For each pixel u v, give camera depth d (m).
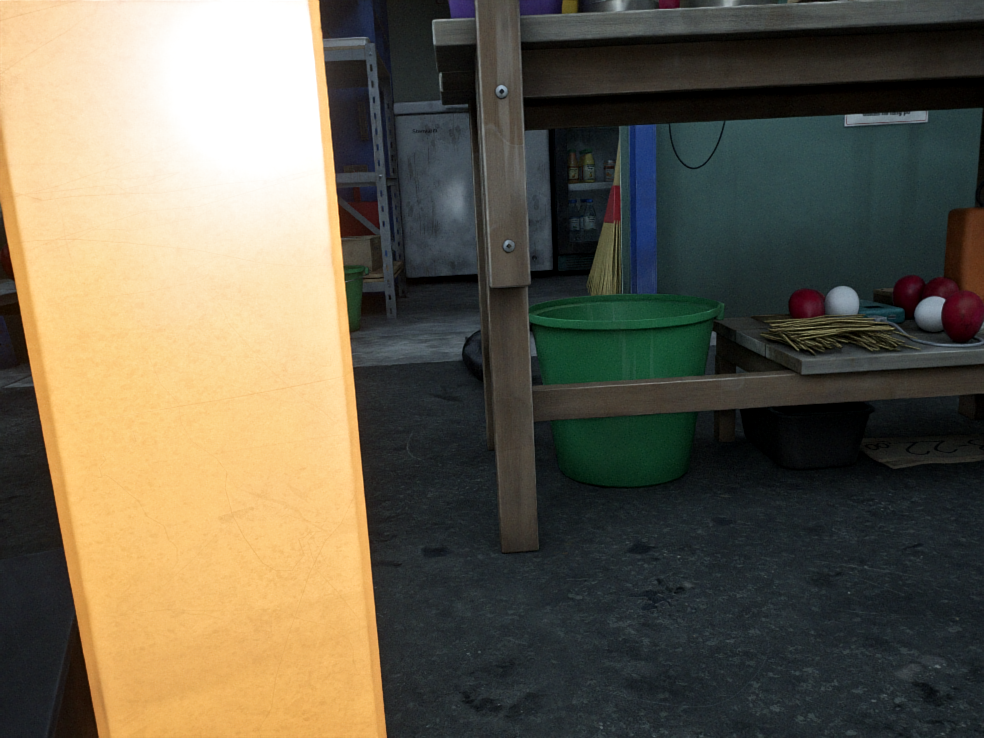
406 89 4.119
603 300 1.210
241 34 0.086
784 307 2.315
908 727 0.562
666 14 0.735
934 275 2.315
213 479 0.094
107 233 0.085
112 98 0.083
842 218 2.266
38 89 0.080
